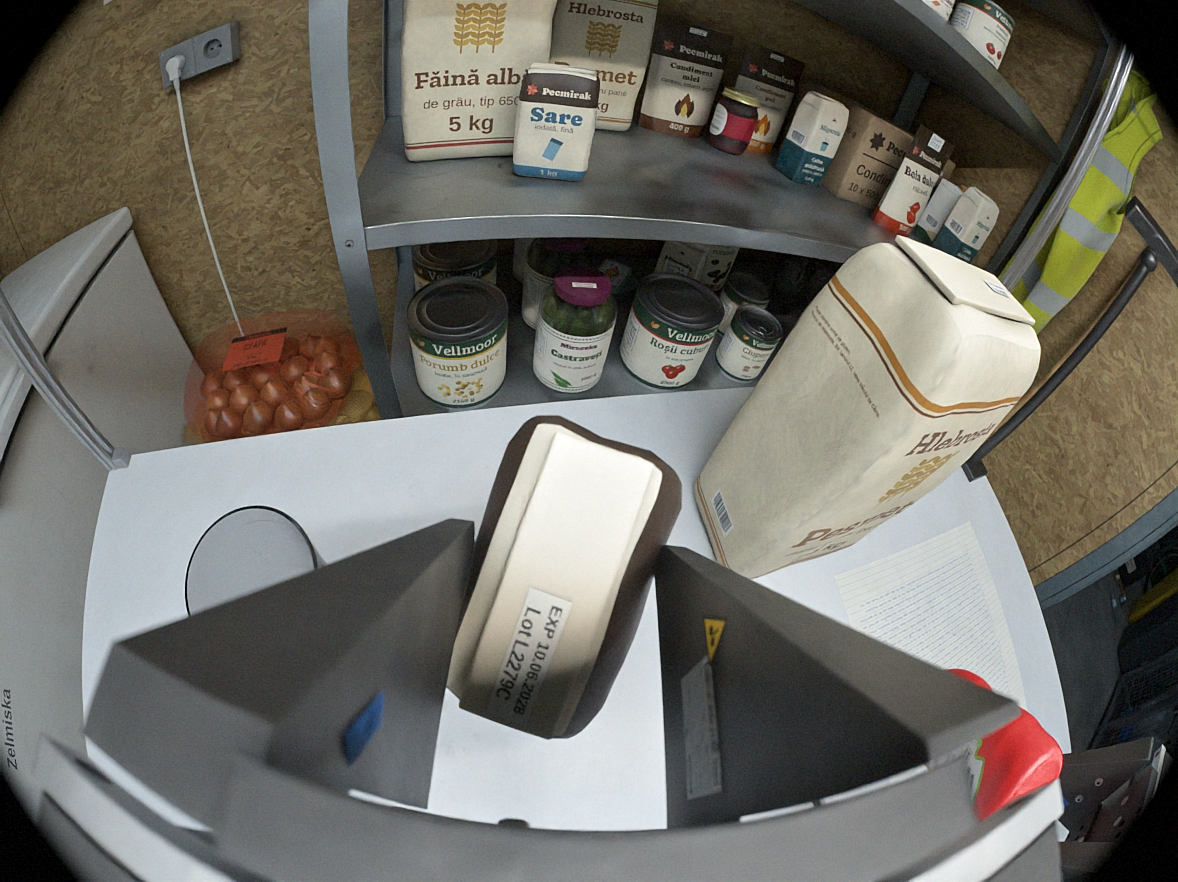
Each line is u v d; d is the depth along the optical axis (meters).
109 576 0.253
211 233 0.671
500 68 0.408
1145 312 0.298
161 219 0.577
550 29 0.382
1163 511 0.284
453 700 0.288
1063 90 0.284
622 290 0.945
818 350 0.232
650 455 0.116
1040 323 0.509
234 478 0.349
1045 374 0.537
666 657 0.099
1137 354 0.338
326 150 0.304
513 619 0.099
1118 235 0.315
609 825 0.247
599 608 0.099
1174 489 0.258
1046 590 0.577
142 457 0.332
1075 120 0.292
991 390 0.175
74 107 0.234
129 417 0.568
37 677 0.189
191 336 0.852
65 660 0.266
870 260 0.187
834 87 0.702
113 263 0.468
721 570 0.094
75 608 0.330
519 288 0.904
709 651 0.076
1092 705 0.881
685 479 0.430
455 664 0.103
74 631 0.311
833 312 0.217
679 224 0.483
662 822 0.251
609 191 0.497
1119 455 0.405
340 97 0.267
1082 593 1.281
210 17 0.300
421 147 0.470
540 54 0.405
